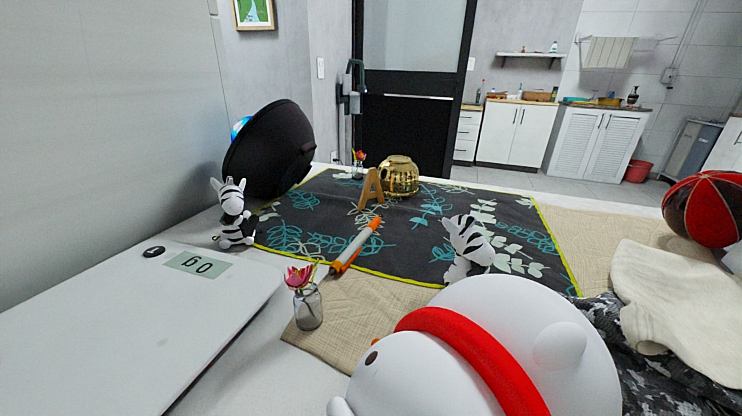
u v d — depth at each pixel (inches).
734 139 96.10
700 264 11.89
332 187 19.49
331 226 14.61
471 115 135.12
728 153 97.54
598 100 124.88
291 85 71.56
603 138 125.75
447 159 94.16
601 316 8.33
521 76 140.18
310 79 69.43
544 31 130.30
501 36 136.05
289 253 12.29
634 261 11.71
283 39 69.19
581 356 4.25
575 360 4.10
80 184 11.28
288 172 16.14
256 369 7.54
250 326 8.80
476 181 127.90
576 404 3.93
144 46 12.65
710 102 122.40
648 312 7.79
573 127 127.81
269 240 13.21
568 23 126.53
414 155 97.77
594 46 116.59
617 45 114.26
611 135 124.61
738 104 119.01
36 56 9.51
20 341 7.19
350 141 100.18
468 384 3.87
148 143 13.54
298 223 14.77
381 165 18.27
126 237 13.27
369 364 4.51
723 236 12.39
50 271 10.80
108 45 11.38
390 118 95.83
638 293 9.81
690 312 9.54
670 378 7.29
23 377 6.36
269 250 12.48
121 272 9.78
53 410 5.78
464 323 4.51
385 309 9.62
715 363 7.22
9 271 9.73
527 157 138.30
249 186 15.58
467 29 77.90
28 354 6.88
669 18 115.85
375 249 12.78
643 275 10.99
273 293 9.41
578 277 11.52
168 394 6.19
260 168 14.81
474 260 9.42
